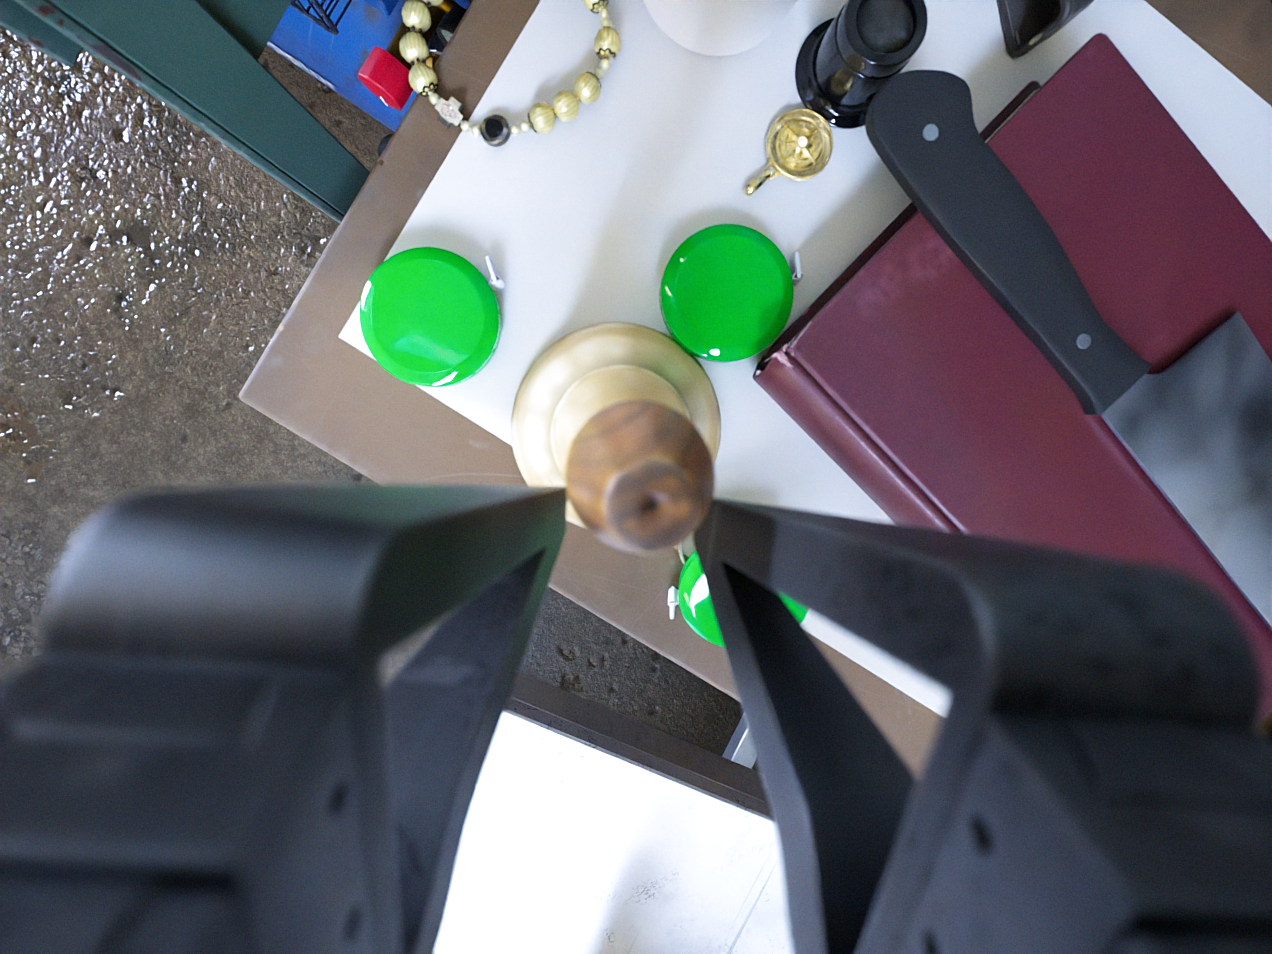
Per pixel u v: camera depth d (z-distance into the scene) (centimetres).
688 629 24.2
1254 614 22.0
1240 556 21.2
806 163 21.9
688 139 22.0
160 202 90.5
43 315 91.3
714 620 22.7
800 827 6.5
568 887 34.7
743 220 22.4
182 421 94.3
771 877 35.4
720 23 19.1
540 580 9.6
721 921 35.5
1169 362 20.7
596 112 21.7
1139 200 20.0
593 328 21.9
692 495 7.2
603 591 23.9
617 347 20.9
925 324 20.1
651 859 34.8
